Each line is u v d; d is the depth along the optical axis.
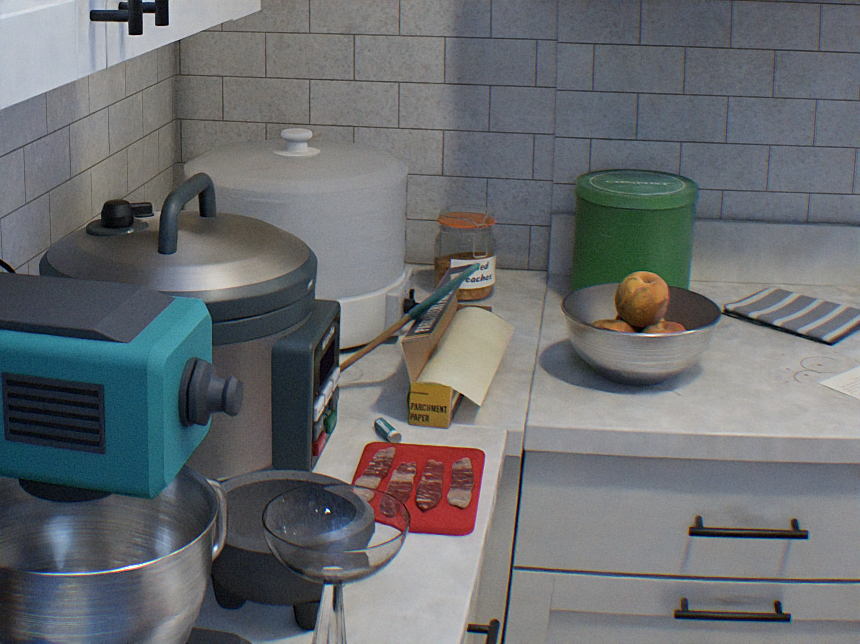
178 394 0.867
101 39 1.034
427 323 1.538
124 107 2.030
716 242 1.948
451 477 1.334
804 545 1.392
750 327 1.738
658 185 1.838
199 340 0.908
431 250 2.144
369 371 1.687
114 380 0.838
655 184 1.845
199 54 2.240
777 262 1.914
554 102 2.035
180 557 0.868
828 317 1.721
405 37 2.109
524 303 1.924
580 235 1.864
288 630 1.076
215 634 1.018
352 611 1.100
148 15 1.138
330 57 2.159
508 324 1.732
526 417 1.509
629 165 2.001
